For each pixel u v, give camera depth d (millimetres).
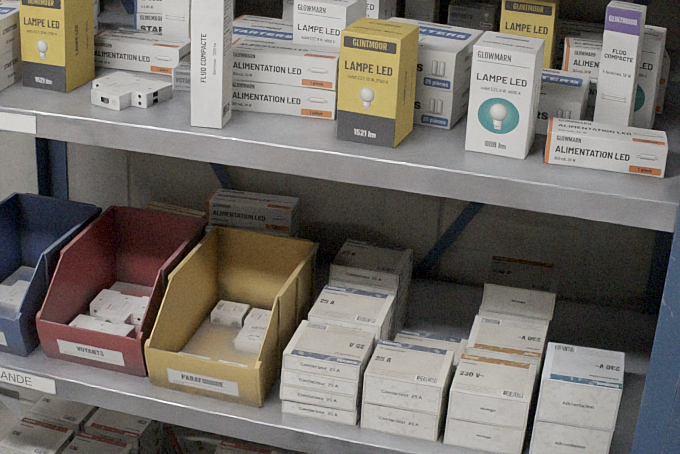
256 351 1520
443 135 1279
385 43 1191
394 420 1366
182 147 1266
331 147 1231
